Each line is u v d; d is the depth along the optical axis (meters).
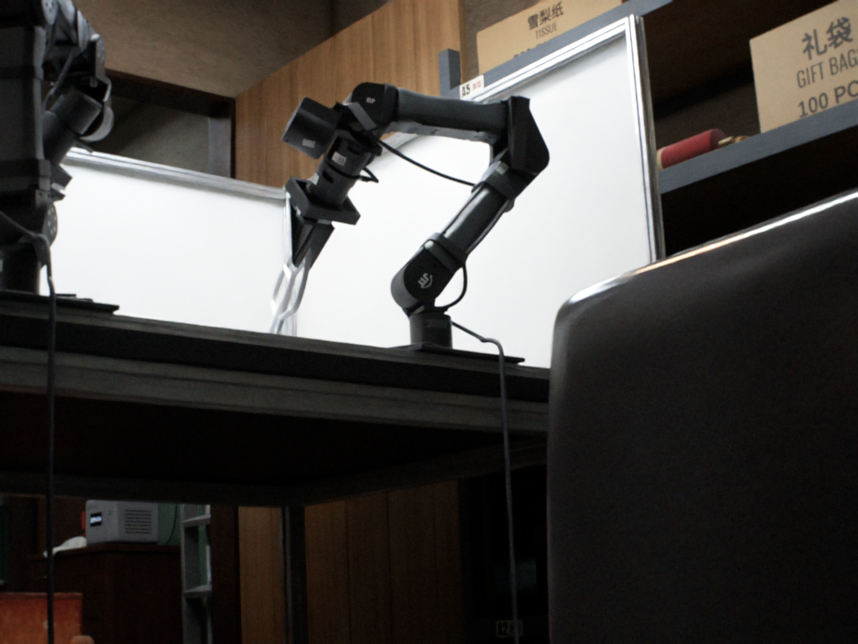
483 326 2.431
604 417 0.685
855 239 0.553
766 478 0.580
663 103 2.997
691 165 2.347
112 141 5.333
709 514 0.608
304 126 1.844
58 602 3.530
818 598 0.546
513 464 2.252
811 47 2.260
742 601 0.584
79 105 1.729
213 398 1.538
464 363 1.807
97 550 4.278
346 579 3.154
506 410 1.737
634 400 0.665
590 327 0.707
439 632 2.879
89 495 2.496
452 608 2.856
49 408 1.334
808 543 0.554
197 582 4.304
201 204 2.850
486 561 2.796
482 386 1.799
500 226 2.422
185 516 4.325
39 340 1.399
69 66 1.689
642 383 0.662
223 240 2.870
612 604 0.661
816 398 0.560
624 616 0.653
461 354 1.788
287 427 2.010
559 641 0.696
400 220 2.665
